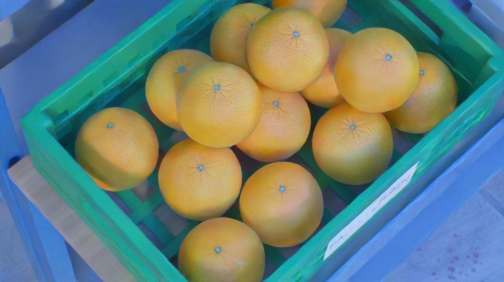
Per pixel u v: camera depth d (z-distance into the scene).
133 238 0.897
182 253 0.938
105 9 1.475
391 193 0.980
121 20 1.469
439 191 1.075
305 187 0.952
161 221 1.011
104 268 0.990
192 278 0.929
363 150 0.973
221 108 0.923
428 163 1.019
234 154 0.985
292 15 0.959
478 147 1.053
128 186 0.981
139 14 1.474
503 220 1.506
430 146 0.958
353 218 0.935
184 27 1.033
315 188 0.962
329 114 0.995
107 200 0.910
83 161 0.972
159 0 1.485
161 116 1.006
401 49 0.952
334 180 1.031
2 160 1.028
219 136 0.934
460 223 1.501
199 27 1.065
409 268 1.470
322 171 1.034
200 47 1.081
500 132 1.090
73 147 1.030
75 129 1.018
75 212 1.008
